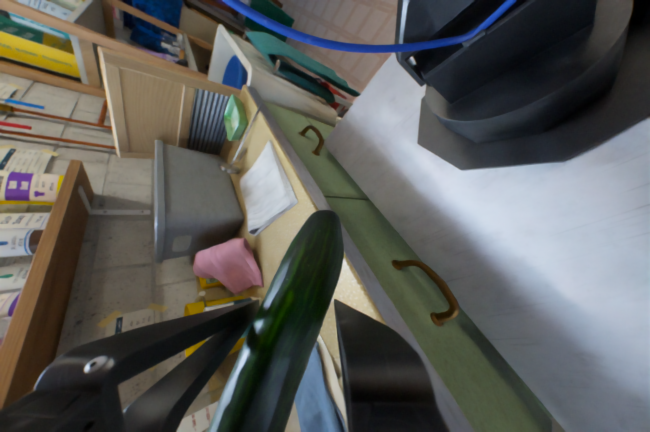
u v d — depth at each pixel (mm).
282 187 323
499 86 168
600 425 179
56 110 762
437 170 282
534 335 210
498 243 232
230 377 98
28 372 297
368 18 1294
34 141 647
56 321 382
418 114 302
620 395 171
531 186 211
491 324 236
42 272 343
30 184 461
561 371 196
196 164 514
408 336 190
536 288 209
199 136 606
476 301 247
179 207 394
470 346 252
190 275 590
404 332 191
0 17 768
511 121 177
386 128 344
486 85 175
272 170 350
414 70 160
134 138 511
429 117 281
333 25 1547
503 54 146
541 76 150
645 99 158
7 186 440
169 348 68
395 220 331
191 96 483
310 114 667
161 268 566
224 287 596
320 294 106
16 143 611
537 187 208
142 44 1415
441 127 269
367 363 50
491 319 236
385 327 71
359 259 234
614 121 168
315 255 110
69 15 746
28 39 750
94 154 712
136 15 1201
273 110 512
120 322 451
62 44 834
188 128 554
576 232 189
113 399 53
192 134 591
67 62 829
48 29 741
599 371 179
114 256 534
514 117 171
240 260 392
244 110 470
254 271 400
